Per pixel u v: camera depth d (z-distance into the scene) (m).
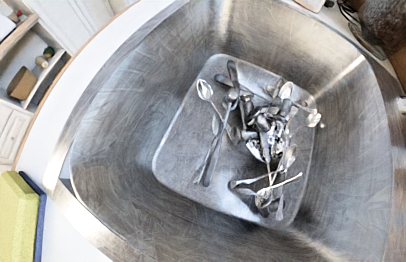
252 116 0.223
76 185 0.076
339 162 0.164
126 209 0.101
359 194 0.105
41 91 0.952
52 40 0.671
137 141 0.184
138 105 0.158
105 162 0.125
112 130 0.129
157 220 0.111
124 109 0.137
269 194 0.211
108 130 0.124
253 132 0.239
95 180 0.101
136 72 0.131
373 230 0.066
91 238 0.062
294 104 0.270
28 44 0.605
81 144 0.093
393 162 0.073
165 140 0.261
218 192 0.233
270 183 0.223
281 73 0.295
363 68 0.138
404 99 0.086
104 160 0.123
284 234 0.181
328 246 0.105
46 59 0.770
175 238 0.094
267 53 0.266
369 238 0.066
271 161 0.246
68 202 0.069
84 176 0.090
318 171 0.208
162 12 0.134
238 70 0.312
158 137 0.244
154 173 0.240
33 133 0.088
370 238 0.065
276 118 0.249
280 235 0.178
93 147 0.108
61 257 0.054
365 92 0.135
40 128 0.090
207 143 0.259
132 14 0.142
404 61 0.110
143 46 0.121
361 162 0.120
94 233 0.063
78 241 0.061
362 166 0.116
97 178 0.105
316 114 0.260
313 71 0.238
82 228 0.063
